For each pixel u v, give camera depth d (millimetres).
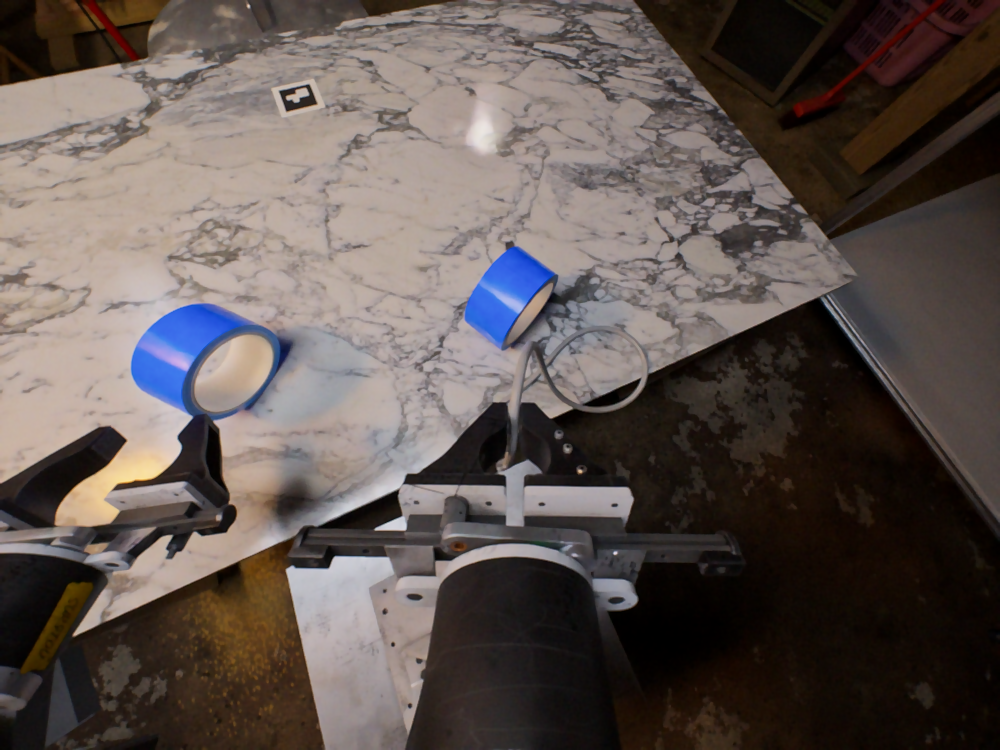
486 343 396
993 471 937
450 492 136
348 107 493
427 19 563
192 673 865
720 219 477
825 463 1145
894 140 1347
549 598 101
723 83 1700
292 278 405
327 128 478
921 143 1665
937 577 1059
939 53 1627
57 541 176
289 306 394
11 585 160
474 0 587
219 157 450
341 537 140
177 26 718
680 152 511
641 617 971
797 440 1162
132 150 444
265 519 326
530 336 403
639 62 567
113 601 299
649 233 461
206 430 245
